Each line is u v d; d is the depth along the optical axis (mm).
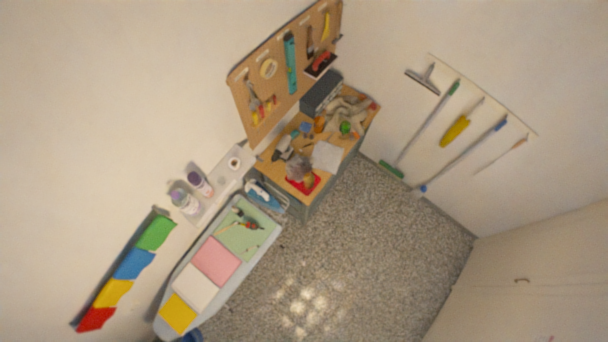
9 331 554
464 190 2052
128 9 497
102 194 773
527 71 961
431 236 2534
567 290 962
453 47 1179
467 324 1659
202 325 2231
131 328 1524
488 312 1524
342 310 2305
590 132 878
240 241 1667
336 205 2649
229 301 2324
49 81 423
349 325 2253
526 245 1570
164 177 1055
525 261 1478
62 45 406
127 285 1064
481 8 903
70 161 590
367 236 2544
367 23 1427
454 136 1573
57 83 445
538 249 1407
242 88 1134
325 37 1403
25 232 525
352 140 1863
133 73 637
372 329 2235
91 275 900
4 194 427
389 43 1450
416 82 1559
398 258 2467
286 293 2361
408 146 2036
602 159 900
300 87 1655
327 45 1585
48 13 338
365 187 2711
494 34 956
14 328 573
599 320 681
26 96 388
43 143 484
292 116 1910
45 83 417
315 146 1844
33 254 577
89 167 668
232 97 1152
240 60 1030
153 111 796
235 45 943
